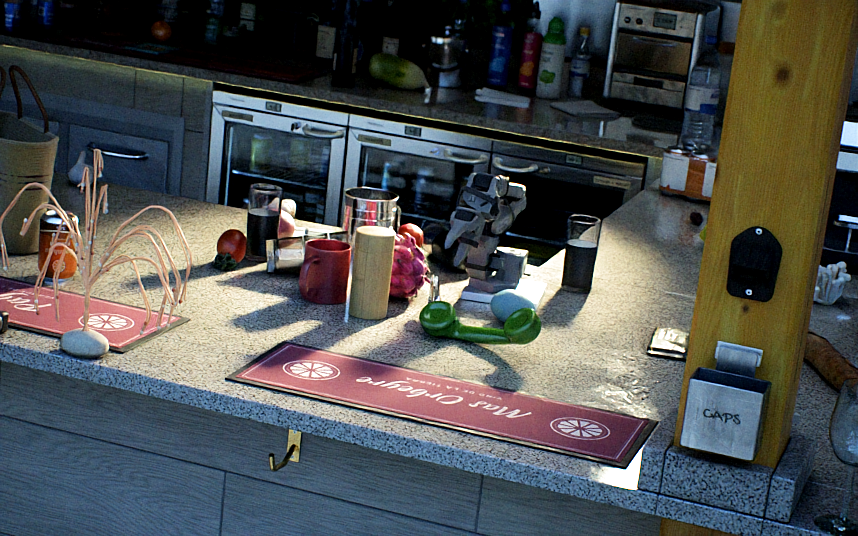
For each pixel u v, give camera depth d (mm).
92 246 2638
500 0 5767
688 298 3358
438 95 5291
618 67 5414
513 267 3201
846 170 3683
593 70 5750
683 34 5318
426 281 3150
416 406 2595
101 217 3474
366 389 2644
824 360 2952
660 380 2852
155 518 2875
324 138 5185
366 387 2653
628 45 5381
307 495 2766
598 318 3161
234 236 3210
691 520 2360
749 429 2272
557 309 3189
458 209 3104
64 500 2930
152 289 3040
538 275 3403
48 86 5526
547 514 2630
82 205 3550
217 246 3214
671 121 5181
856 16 2235
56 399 2892
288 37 6100
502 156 5045
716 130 5217
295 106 5236
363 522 2741
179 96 5374
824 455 2591
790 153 2248
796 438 2465
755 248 2279
